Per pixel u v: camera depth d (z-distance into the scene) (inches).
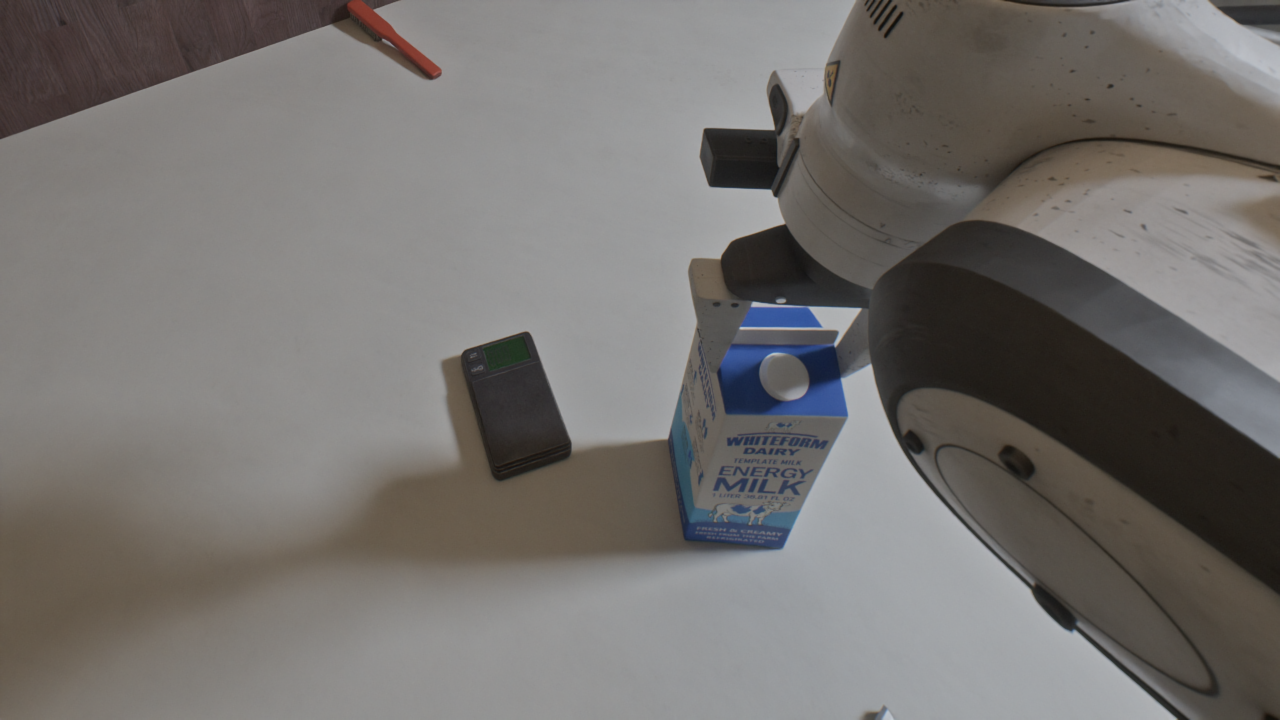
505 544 23.55
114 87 43.30
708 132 17.44
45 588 23.74
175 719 21.37
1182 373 6.66
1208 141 8.58
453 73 44.13
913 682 21.56
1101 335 6.85
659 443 25.95
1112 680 22.39
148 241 34.57
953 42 9.40
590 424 26.64
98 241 34.68
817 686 21.25
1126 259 7.55
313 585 22.92
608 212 34.76
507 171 37.20
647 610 22.10
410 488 25.07
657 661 21.34
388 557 23.39
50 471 26.19
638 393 27.52
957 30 9.31
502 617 22.07
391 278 32.24
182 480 25.59
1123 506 6.69
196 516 24.65
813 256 13.37
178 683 21.77
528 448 25.13
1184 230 7.78
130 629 22.70
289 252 33.67
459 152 38.48
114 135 40.94
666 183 36.13
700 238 33.32
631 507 24.27
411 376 28.48
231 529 24.27
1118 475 6.63
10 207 36.71
